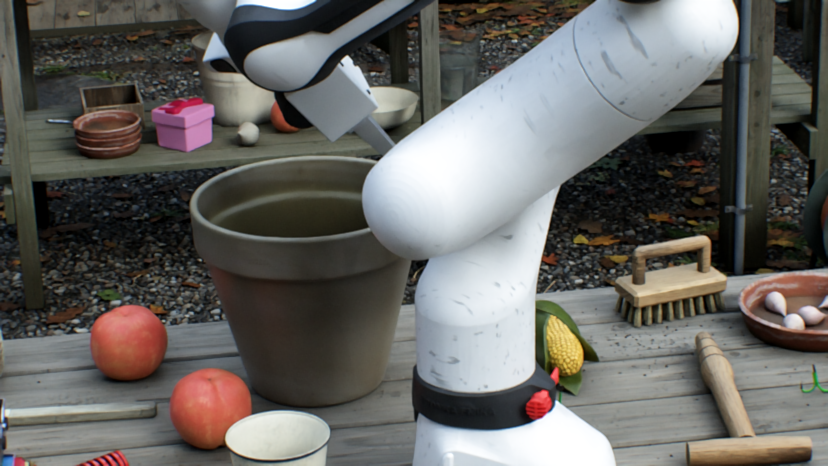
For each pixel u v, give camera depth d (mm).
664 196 5024
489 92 1724
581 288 4497
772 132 5446
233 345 2288
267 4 1781
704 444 1977
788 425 2063
